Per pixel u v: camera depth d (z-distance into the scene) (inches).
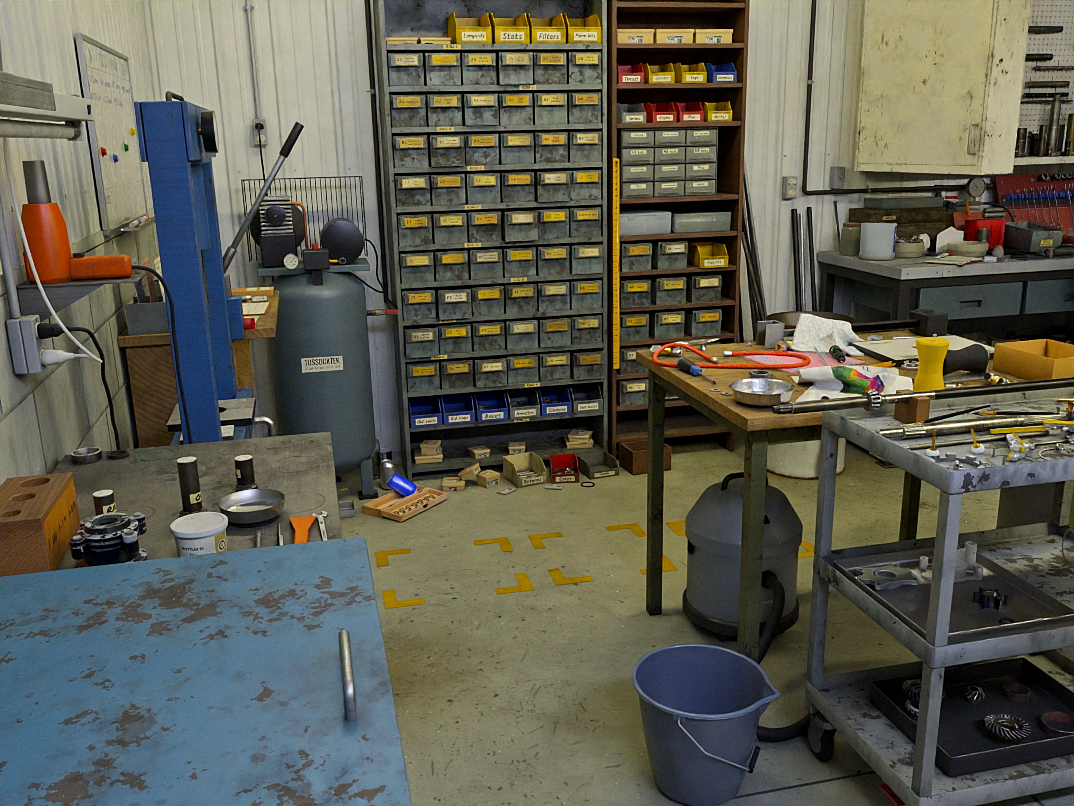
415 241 157.57
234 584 49.71
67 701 39.54
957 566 83.39
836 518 148.54
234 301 105.13
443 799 87.33
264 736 36.88
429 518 152.35
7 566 55.54
